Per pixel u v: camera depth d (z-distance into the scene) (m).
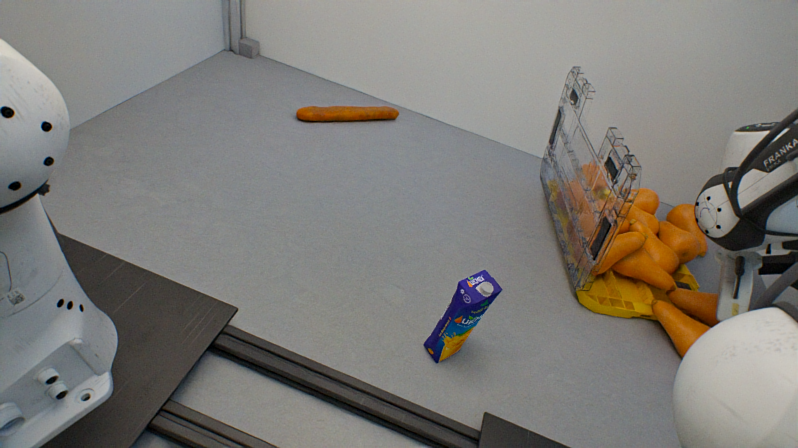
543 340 0.703
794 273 0.252
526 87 1.017
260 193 0.800
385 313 0.673
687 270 0.877
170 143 0.843
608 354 0.711
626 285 0.837
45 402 0.438
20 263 0.355
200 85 1.008
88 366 0.460
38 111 0.249
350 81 1.142
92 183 0.730
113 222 0.683
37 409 0.434
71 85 0.779
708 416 0.218
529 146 1.103
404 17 1.004
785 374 0.198
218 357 0.568
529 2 0.910
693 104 0.934
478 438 0.536
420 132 1.073
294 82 1.111
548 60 0.967
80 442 0.439
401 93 1.120
